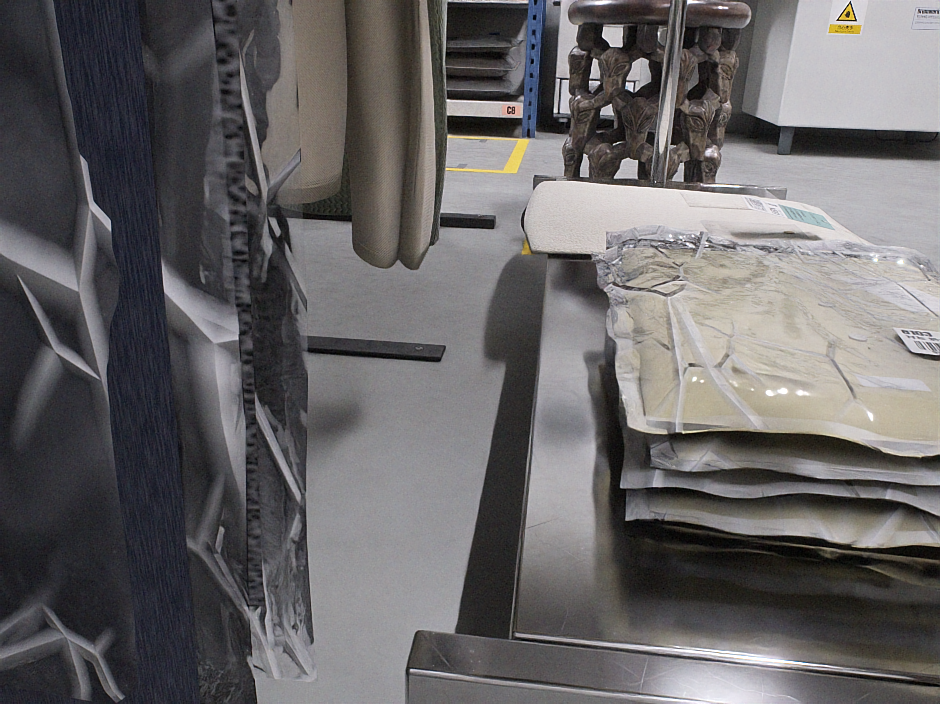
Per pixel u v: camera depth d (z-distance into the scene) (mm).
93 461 261
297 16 463
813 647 316
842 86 2543
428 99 517
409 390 815
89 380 249
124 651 293
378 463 674
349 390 811
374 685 443
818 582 354
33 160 223
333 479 648
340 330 974
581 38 1486
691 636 320
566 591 344
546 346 619
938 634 325
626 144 1490
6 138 221
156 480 264
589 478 433
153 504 268
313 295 1102
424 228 556
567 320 678
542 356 599
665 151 1342
